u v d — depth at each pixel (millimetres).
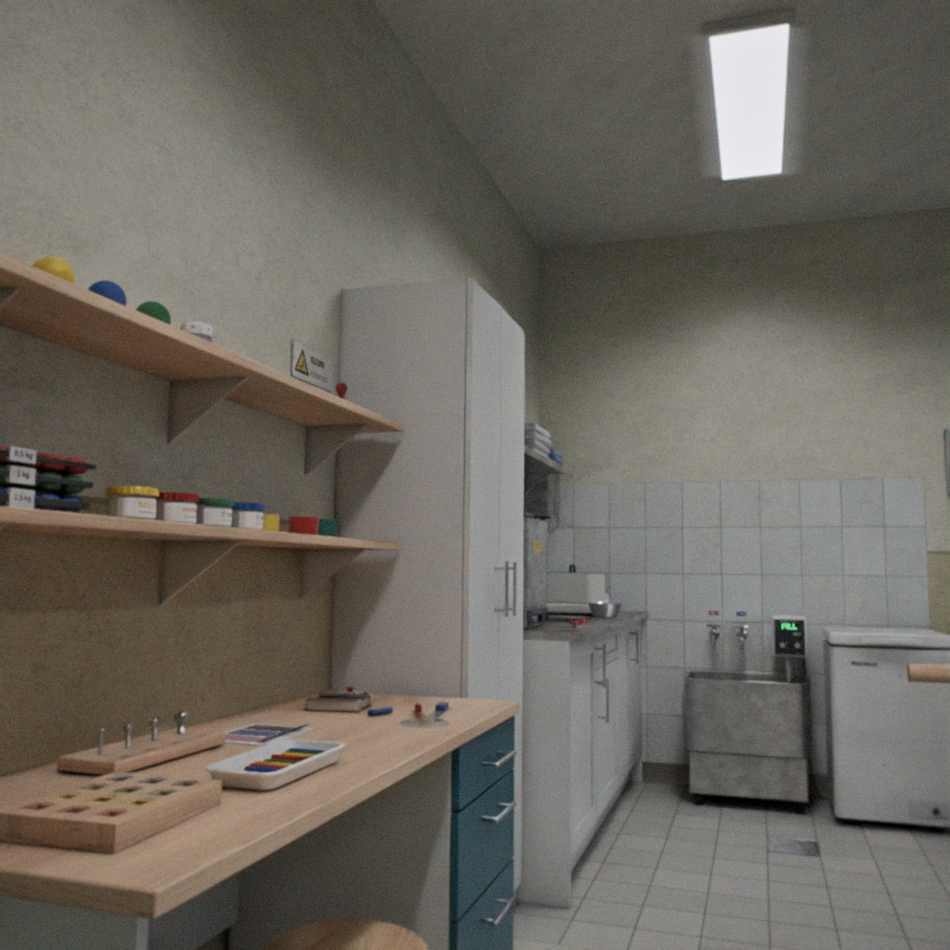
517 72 3384
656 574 4817
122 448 1751
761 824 3940
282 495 2337
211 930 1930
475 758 2014
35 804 1141
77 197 1649
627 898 3021
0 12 1488
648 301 4995
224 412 2090
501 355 2839
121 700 1732
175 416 1883
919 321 4555
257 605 2208
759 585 4651
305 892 1982
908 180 4265
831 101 3564
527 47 3222
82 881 966
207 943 1981
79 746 1623
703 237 4939
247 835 1136
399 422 2587
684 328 4917
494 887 2133
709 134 3843
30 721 1516
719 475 4776
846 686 3960
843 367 4643
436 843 1903
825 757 4468
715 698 4238
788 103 3504
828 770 4253
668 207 4611
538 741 3005
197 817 1215
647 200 4528
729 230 4899
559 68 3354
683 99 3562
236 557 2124
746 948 2627
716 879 3220
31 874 986
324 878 1972
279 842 1175
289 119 2416
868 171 4176
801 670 4545
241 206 2179
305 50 2512
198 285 2003
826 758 4466
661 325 4958
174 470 1906
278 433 2324
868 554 4507
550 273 5189
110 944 957
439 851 1899
